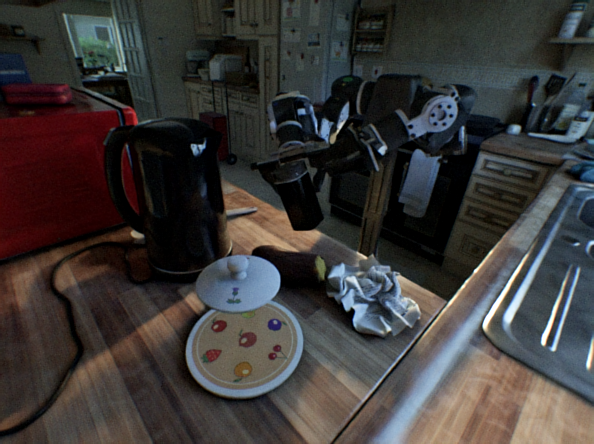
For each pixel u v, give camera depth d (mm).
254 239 689
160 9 3767
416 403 378
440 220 1915
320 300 528
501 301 538
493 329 481
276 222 760
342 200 2465
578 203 943
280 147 582
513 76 1861
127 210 561
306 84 2645
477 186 1688
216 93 3781
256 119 3354
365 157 458
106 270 576
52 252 619
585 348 462
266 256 547
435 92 487
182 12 3948
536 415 371
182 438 335
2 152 517
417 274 1286
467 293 558
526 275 606
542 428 358
